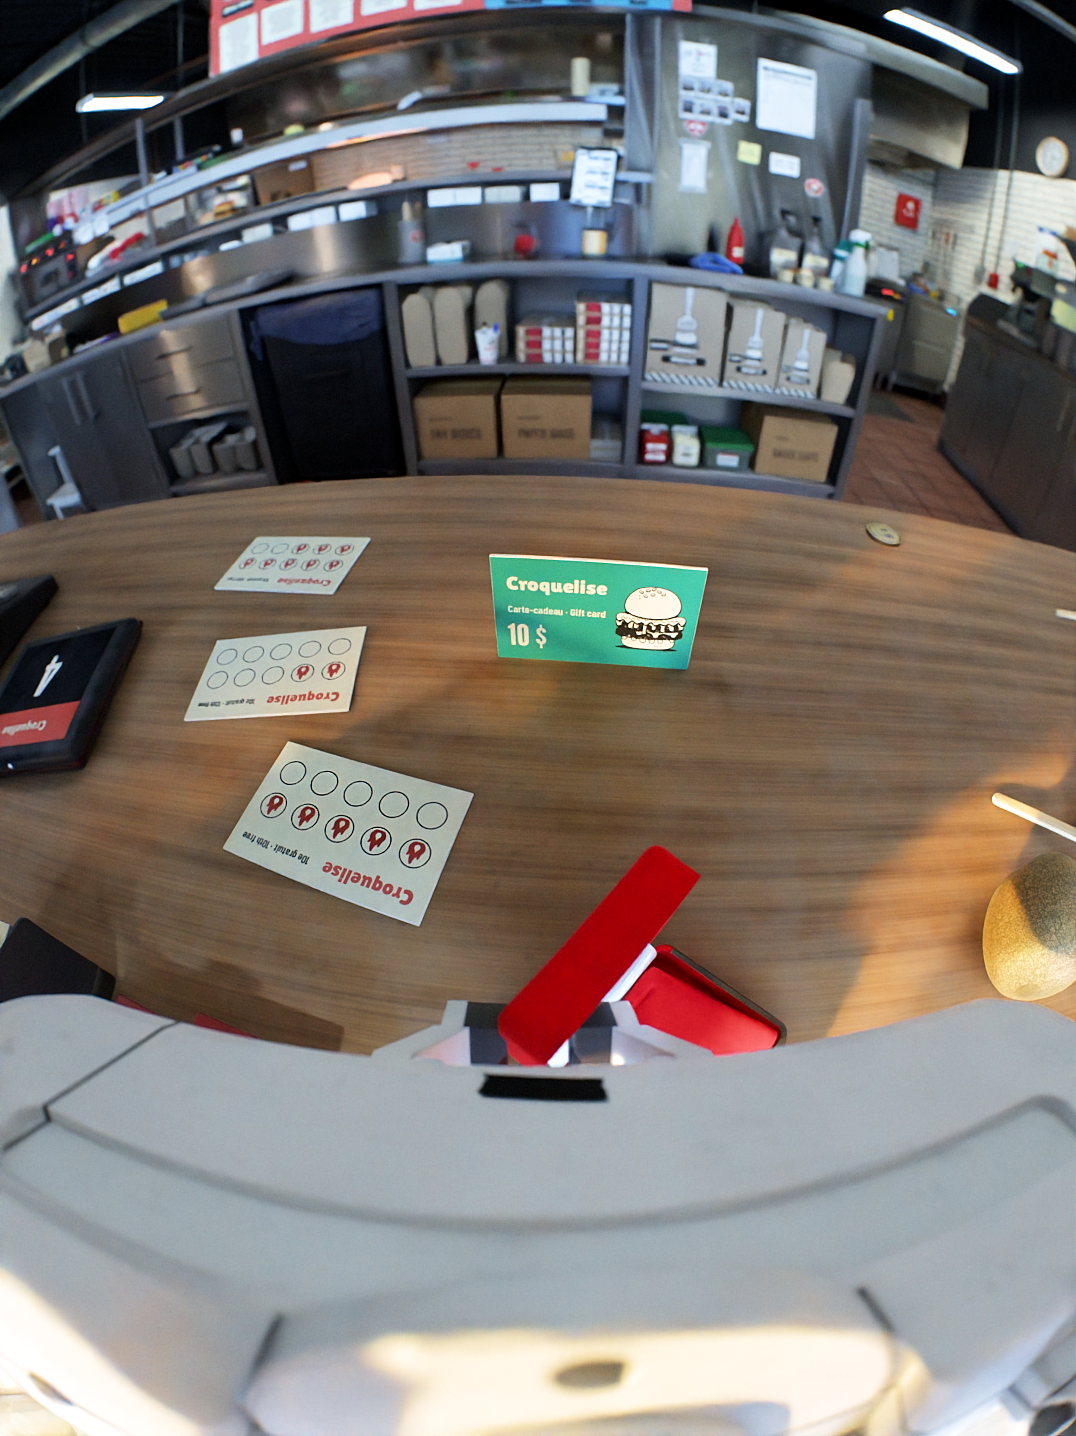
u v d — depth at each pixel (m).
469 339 1.737
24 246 1.341
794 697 0.246
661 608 0.232
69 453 1.902
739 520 0.346
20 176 1.703
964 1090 0.058
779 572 0.309
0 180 1.526
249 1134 0.053
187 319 1.539
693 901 0.184
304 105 2.064
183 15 1.362
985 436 2.322
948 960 0.162
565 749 0.227
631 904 0.120
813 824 0.203
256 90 1.884
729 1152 0.056
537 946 0.175
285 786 0.212
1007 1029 0.071
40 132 1.574
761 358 1.677
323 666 0.256
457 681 0.252
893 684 0.251
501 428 2.085
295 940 0.172
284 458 2.127
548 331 1.674
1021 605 0.302
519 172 1.478
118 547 0.349
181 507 0.382
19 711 0.218
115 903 0.173
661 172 1.448
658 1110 0.068
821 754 0.224
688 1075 0.077
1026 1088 0.053
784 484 2.002
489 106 1.290
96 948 0.160
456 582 0.299
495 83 2.083
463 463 2.043
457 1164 0.055
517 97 1.245
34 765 0.202
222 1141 0.050
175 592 0.304
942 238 2.914
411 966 0.169
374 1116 0.063
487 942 0.175
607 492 0.366
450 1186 0.050
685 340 1.654
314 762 0.220
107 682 0.237
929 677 0.255
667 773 0.219
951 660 0.264
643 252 1.691
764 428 1.871
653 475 2.078
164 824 0.199
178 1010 0.150
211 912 0.176
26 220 1.258
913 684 0.252
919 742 0.228
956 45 1.070
